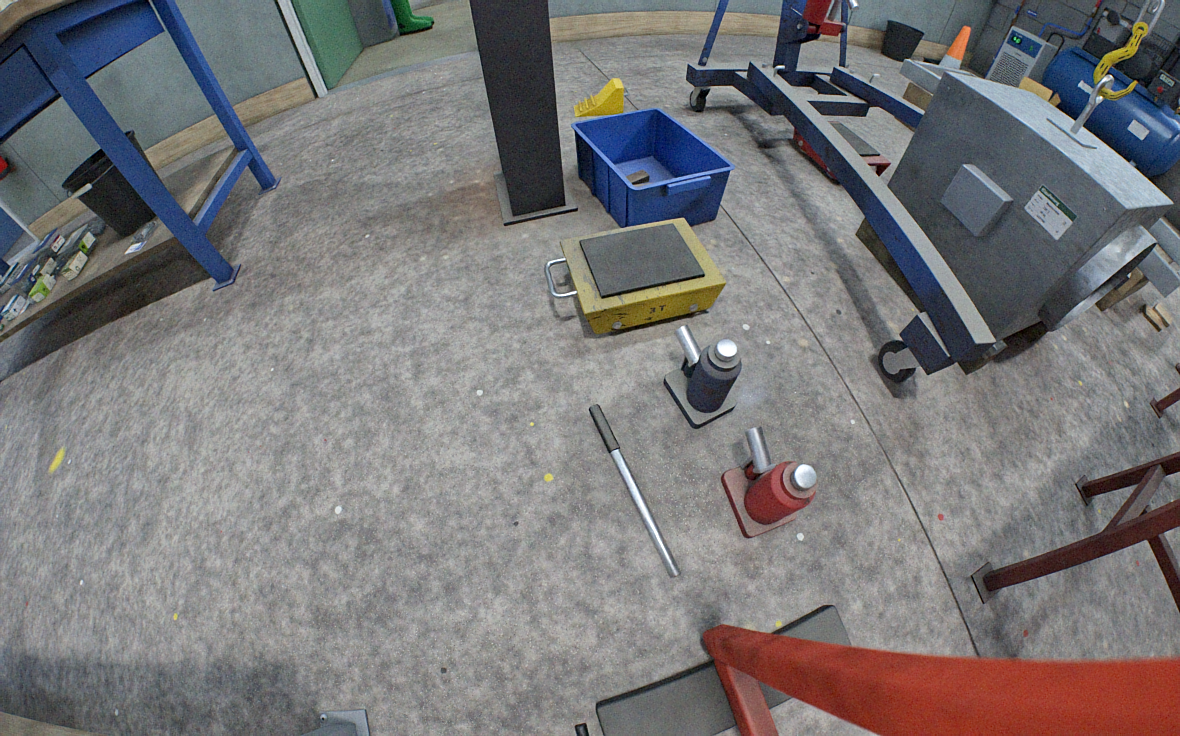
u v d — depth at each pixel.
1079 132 0.491
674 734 0.429
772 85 1.040
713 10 2.031
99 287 1.090
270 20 1.415
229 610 0.528
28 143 1.111
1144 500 0.339
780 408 0.727
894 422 0.697
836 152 0.807
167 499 0.635
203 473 0.671
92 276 0.771
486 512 0.643
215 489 0.653
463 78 1.745
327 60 1.833
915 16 2.113
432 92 1.666
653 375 0.775
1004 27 1.996
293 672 0.485
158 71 1.314
